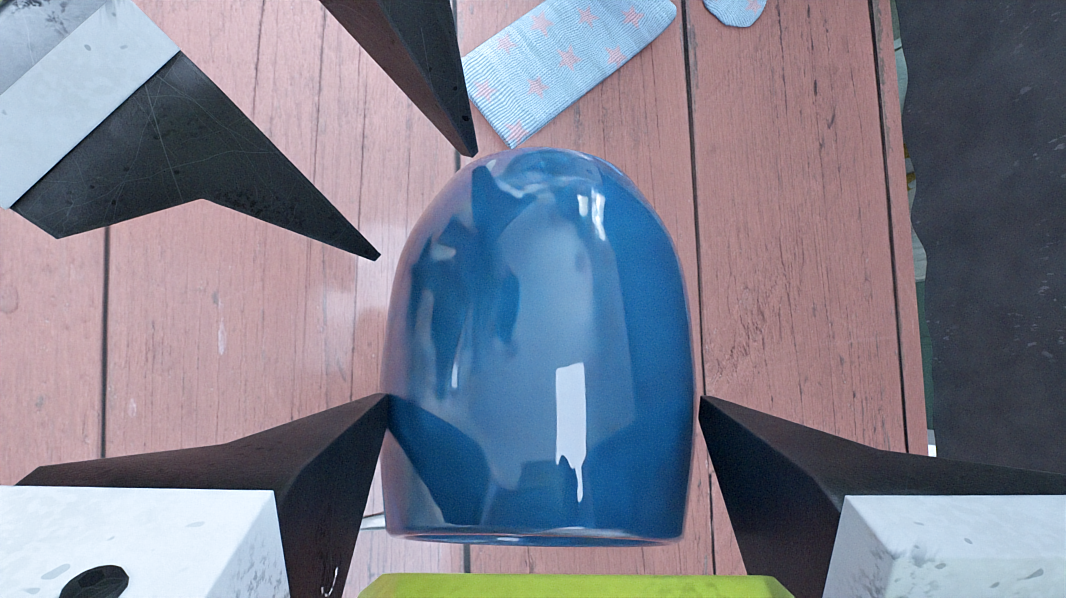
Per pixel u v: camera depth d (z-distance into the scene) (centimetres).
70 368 33.8
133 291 35.1
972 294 49.7
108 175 10.1
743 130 49.4
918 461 8.9
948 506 7.3
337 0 13.2
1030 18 45.4
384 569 38.0
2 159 9.0
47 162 9.4
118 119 9.9
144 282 35.3
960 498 7.4
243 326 36.7
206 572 6.2
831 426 49.5
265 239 37.6
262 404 36.7
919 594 6.6
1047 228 44.8
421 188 40.8
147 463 8.6
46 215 9.8
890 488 8.0
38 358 33.4
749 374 47.5
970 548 6.6
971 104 48.9
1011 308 46.8
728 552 45.6
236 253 37.0
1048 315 44.4
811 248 50.5
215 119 10.8
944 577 6.5
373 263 39.4
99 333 34.4
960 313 50.7
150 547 6.5
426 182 41.0
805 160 51.1
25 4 9.4
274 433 10.2
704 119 48.3
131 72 9.6
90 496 7.3
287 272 37.8
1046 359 44.7
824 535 8.0
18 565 6.2
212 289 36.4
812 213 50.8
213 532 6.8
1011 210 46.4
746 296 48.1
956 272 51.3
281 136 38.4
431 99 14.1
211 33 37.6
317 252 38.4
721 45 49.5
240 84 37.9
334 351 38.2
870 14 54.9
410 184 40.6
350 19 13.6
